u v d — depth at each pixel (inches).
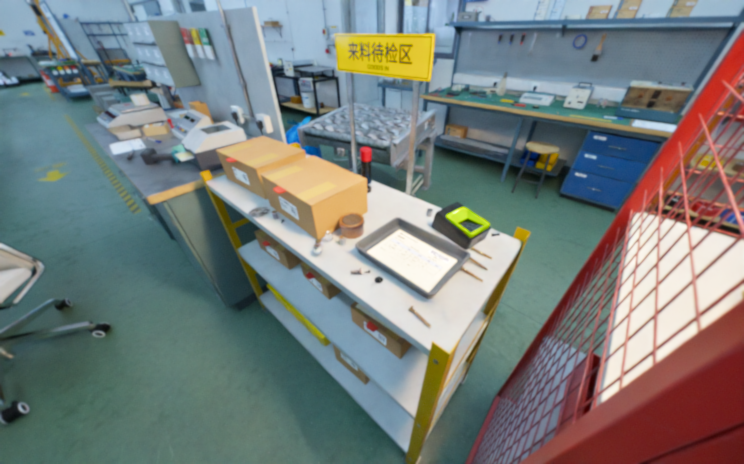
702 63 86.16
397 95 168.13
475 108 113.78
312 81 177.84
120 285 73.37
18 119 212.82
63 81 327.78
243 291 64.67
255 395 51.08
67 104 255.24
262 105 55.51
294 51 209.77
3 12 336.53
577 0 98.32
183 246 60.90
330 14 172.79
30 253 84.20
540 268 77.47
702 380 5.75
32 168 136.47
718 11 80.37
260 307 67.25
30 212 103.28
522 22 103.42
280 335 61.06
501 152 130.23
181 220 47.83
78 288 72.61
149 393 51.48
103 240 89.18
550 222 95.68
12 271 51.10
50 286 73.25
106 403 50.15
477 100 114.55
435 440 45.31
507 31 115.59
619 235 22.40
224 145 49.30
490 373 54.03
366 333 39.21
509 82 122.89
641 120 88.50
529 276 75.01
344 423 47.35
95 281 74.60
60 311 66.69
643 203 19.68
